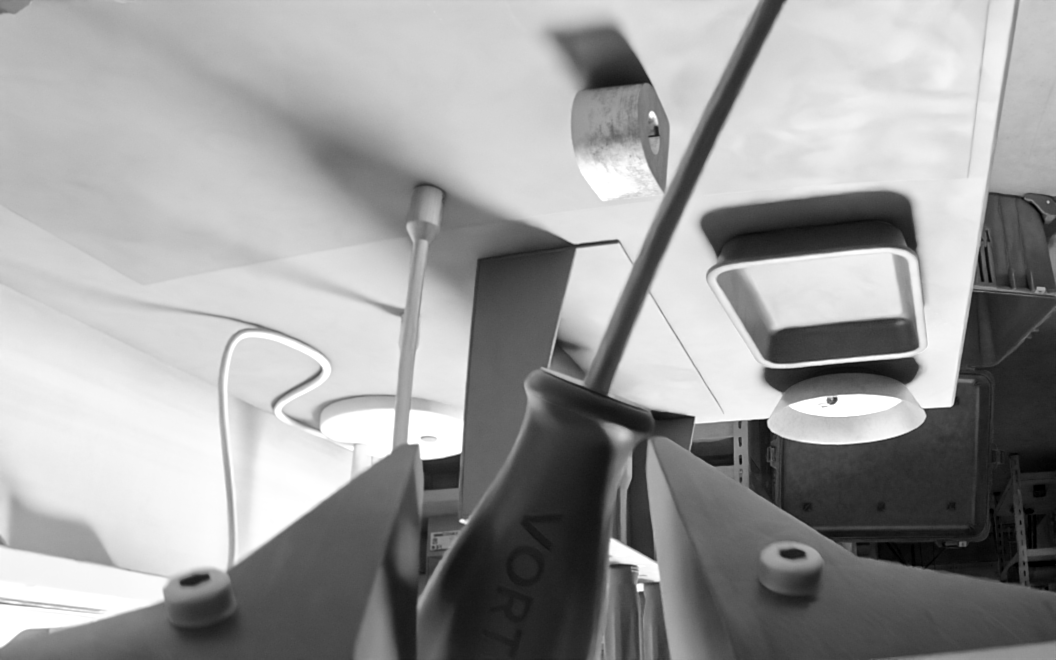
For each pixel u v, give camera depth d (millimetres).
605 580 115
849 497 2452
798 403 860
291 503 825
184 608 62
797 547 88
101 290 488
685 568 96
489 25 336
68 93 313
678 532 100
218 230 448
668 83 397
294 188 425
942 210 549
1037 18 1433
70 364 535
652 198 499
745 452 2380
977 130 463
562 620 107
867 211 544
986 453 2493
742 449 2381
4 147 334
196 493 679
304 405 754
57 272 455
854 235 545
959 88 422
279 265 505
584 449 106
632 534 886
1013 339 2291
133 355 600
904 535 2465
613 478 112
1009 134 1798
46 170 359
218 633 62
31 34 275
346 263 519
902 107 435
